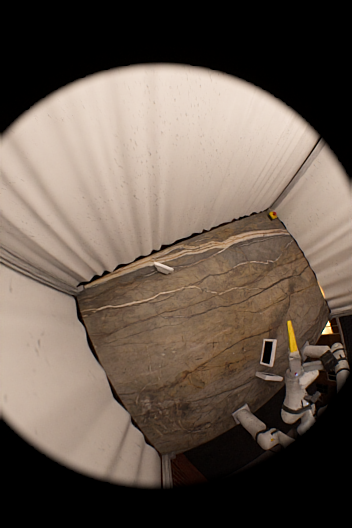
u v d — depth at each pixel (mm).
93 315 756
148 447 455
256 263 878
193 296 801
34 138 132
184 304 786
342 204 399
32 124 103
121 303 783
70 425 235
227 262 875
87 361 584
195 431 516
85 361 568
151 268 854
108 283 820
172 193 516
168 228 745
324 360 195
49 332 425
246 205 847
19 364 226
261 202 928
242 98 170
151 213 582
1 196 182
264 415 992
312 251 820
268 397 562
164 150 320
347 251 477
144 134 255
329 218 556
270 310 767
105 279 828
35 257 436
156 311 772
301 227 852
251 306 779
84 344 663
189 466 684
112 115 178
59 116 123
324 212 577
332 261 644
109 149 258
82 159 245
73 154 221
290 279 842
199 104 196
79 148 215
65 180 273
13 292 323
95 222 476
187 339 722
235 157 425
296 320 734
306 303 774
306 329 704
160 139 275
